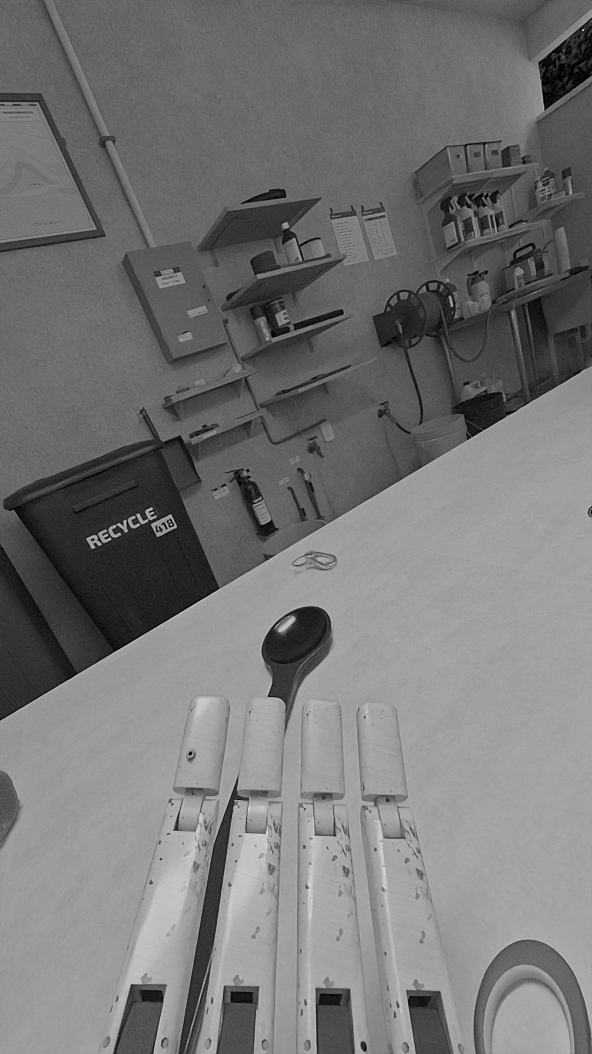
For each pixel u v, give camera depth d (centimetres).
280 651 38.8
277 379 234.0
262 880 10.9
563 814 19.6
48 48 166.7
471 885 18.4
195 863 11.1
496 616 33.4
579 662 26.8
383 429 280.8
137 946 9.6
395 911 10.5
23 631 125.6
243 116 211.4
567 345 401.5
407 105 269.0
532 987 15.2
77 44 171.7
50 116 167.2
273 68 218.1
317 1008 9.2
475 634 32.4
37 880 26.7
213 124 203.7
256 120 215.3
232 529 226.4
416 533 52.5
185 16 193.1
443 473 69.5
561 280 285.9
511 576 37.5
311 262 194.0
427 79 276.5
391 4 255.7
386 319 260.4
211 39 200.1
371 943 17.9
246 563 232.8
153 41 186.7
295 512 247.7
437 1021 9.1
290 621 41.6
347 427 263.9
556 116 335.4
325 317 209.7
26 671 126.8
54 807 32.0
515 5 303.4
